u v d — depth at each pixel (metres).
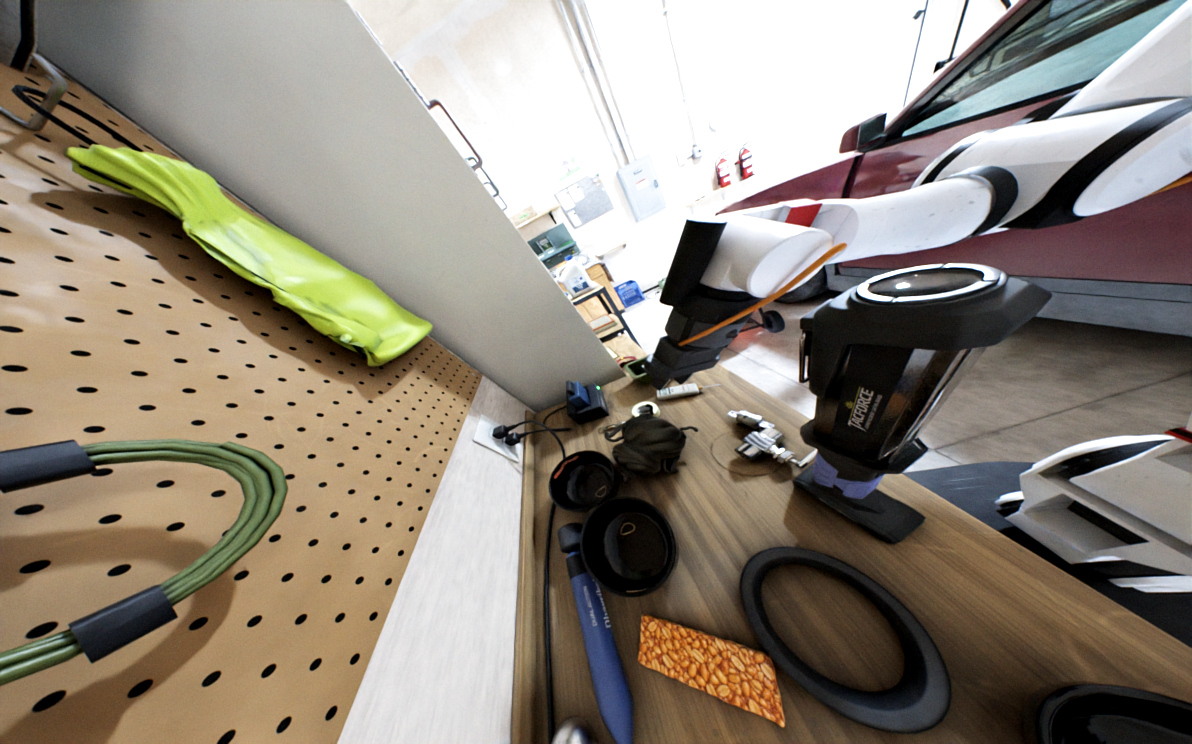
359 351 0.301
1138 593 0.484
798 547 0.258
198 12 0.261
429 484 0.306
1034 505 0.469
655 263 3.342
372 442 0.280
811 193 1.280
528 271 0.486
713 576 0.283
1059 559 0.546
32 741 0.098
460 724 0.214
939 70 2.488
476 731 0.219
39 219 0.181
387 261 0.438
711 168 2.734
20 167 0.189
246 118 0.311
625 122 2.383
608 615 0.295
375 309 0.348
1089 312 0.822
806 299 1.899
